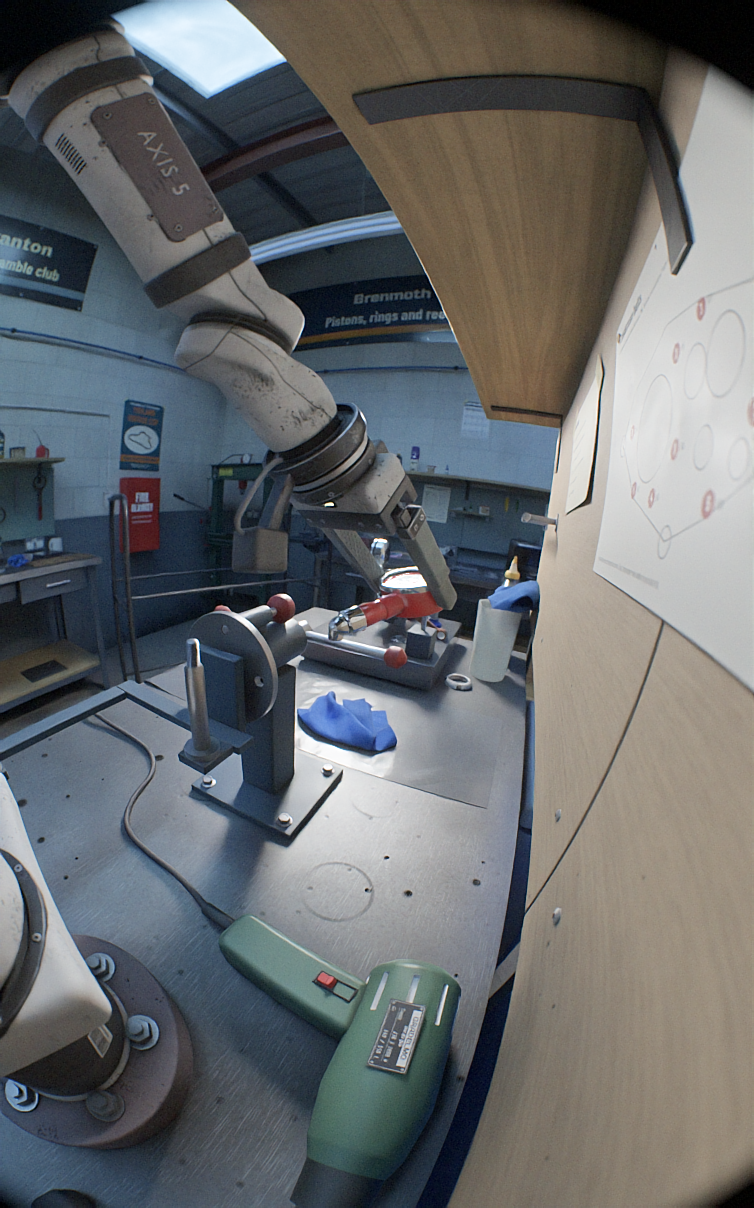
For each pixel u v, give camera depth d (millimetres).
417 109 82
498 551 2757
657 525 140
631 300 156
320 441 202
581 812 172
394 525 239
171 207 79
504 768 540
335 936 278
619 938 82
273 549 200
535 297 296
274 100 719
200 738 285
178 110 623
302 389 180
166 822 374
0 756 231
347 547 316
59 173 777
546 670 452
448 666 903
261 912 292
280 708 410
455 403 2575
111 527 1745
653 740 115
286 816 398
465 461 2688
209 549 3737
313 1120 104
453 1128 245
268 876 333
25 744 256
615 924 89
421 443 2774
